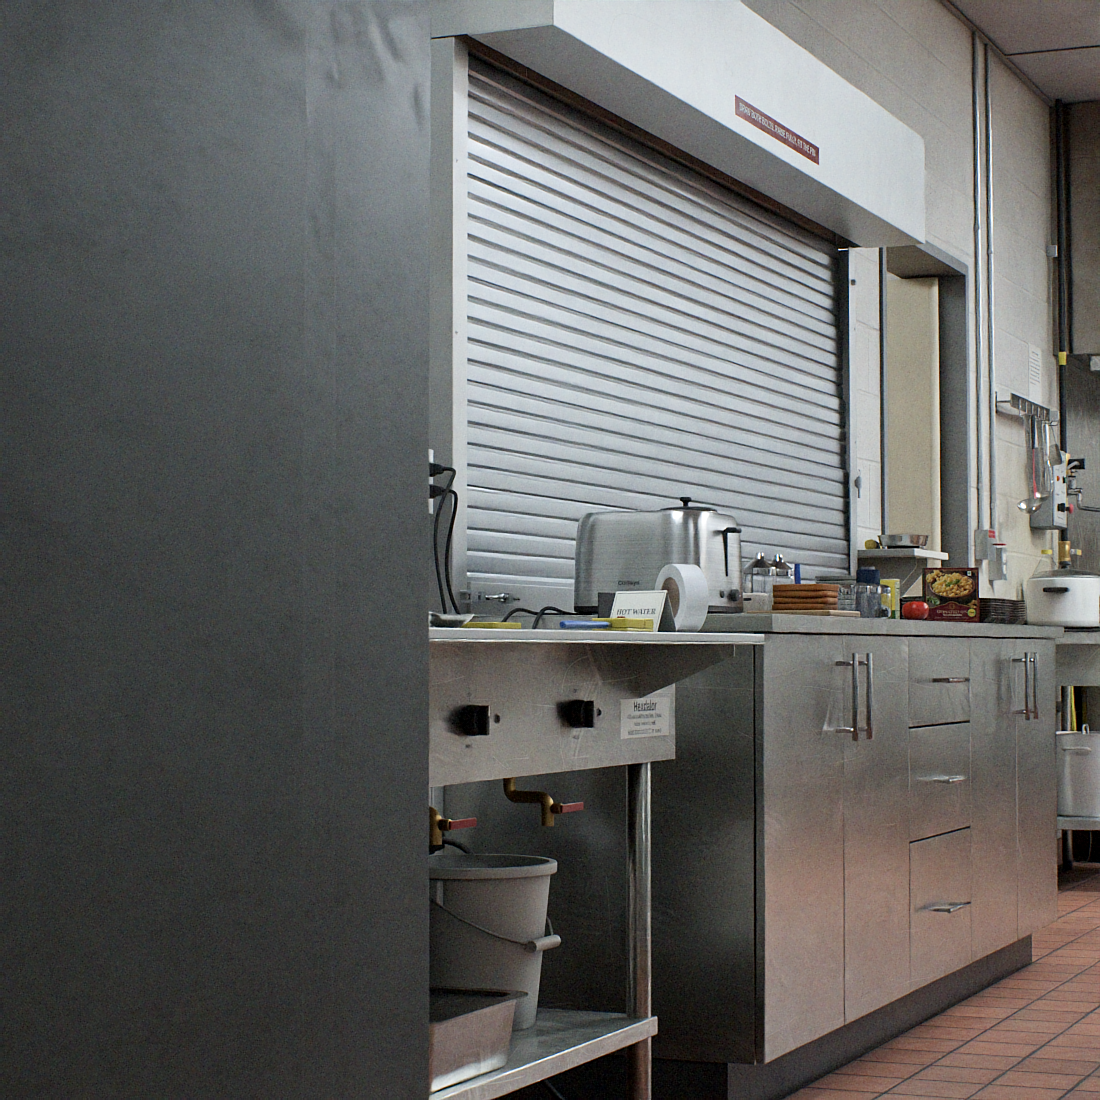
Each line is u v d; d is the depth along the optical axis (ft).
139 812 3.428
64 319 3.283
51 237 3.258
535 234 15.527
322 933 4.140
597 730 11.498
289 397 3.842
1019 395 28.571
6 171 3.168
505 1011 10.711
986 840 18.215
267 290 3.785
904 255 24.839
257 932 3.719
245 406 3.717
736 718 13.561
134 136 3.448
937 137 25.291
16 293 3.184
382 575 4.465
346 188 4.365
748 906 13.484
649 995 12.264
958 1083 14.774
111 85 3.396
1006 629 18.664
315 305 4.161
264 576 3.760
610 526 14.100
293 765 3.831
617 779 13.850
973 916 17.810
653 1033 12.256
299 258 3.880
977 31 26.771
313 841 4.118
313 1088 4.099
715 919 13.563
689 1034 13.600
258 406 3.753
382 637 4.460
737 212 19.232
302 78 3.898
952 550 26.064
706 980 13.571
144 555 3.453
